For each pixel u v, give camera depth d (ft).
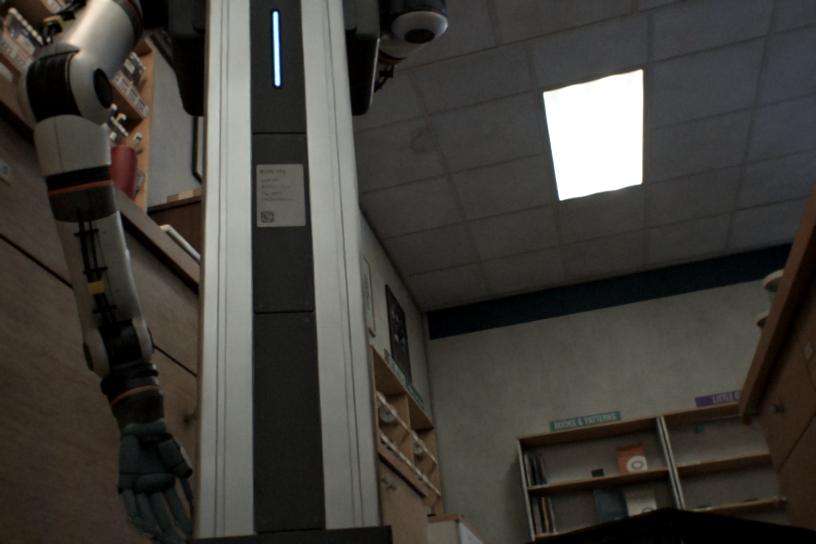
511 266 20.800
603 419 19.344
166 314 4.612
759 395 7.867
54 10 6.293
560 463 20.072
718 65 14.742
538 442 20.029
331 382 2.510
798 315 6.109
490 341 21.928
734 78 15.092
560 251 20.347
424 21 4.235
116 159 4.806
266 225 2.742
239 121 2.934
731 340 20.356
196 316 4.985
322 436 2.429
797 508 7.302
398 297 20.080
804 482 6.877
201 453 2.371
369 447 2.427
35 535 3.186
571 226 19.311
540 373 21.208
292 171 2.853
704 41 14.155
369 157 16.233
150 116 7.477
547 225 19.174
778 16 13.779
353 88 4.011
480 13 12.183
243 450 2.386
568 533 5.270
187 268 4.852
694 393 20.029
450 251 19.857
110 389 3.252
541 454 19.541
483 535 19.831
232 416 2.430
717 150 17.075
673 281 21.379
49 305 3.559
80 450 3.574
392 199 17.634
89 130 3.208
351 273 2.693
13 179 3.496
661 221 19.484
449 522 11.973
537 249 20.154
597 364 20.937
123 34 3.663
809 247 5.231
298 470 2.373
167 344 4.554
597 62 14.385
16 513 3.106
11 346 3.264
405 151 16.165
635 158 17.115
